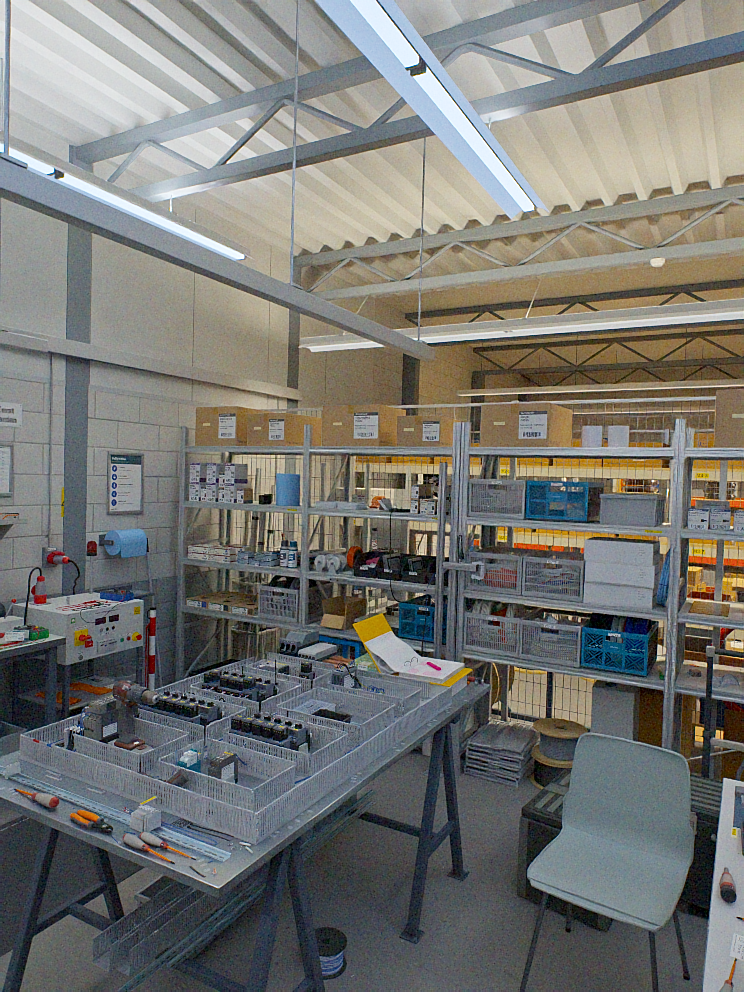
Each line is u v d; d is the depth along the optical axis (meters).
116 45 3.570
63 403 4.589
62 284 4.547
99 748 2.233
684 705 4.475
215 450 5.189
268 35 3.477
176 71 3.690
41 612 4.088
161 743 2.388
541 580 4.007
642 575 3.715
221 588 5.997
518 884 3.039
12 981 2.242
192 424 5.648
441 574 4.215
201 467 5.336
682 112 4.105
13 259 4.243
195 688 2.817
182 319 5.503
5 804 1.994
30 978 2.476
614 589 3.797
